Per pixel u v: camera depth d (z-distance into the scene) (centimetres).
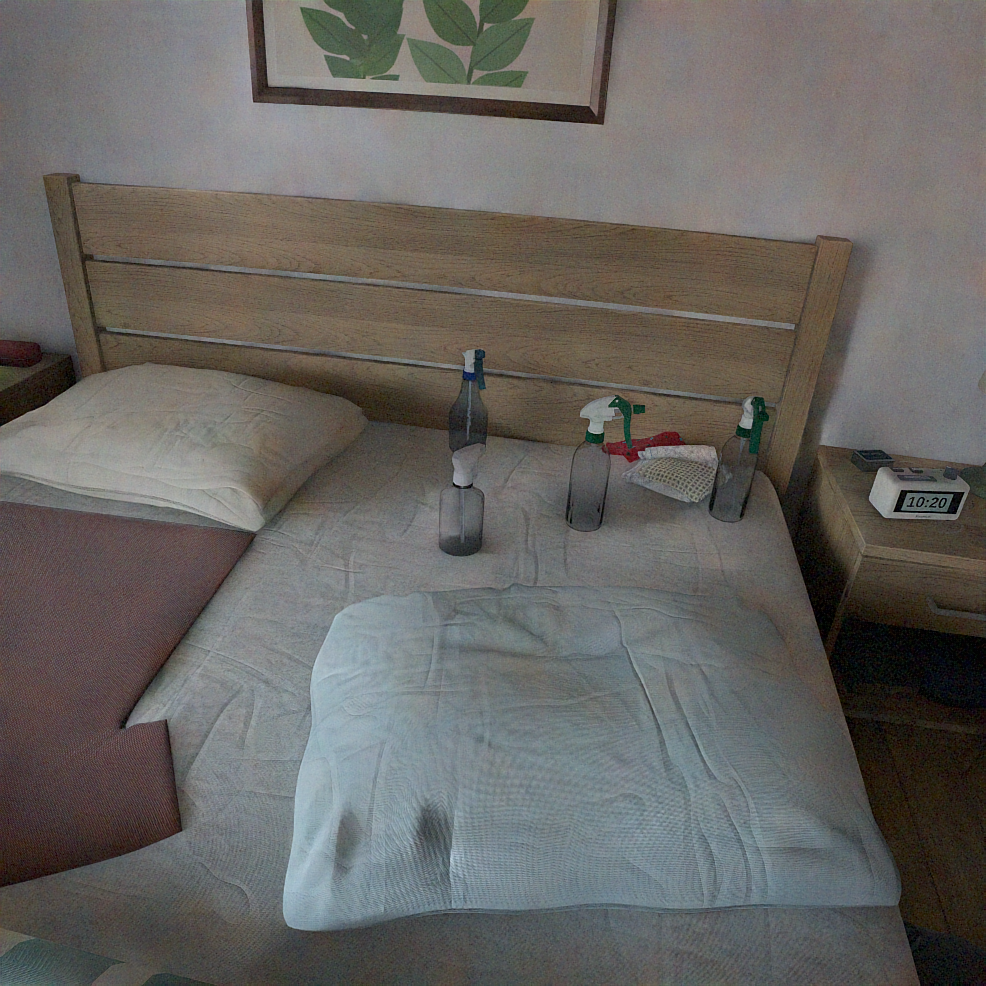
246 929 68.8
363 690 80.8
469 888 66.3
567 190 147.9
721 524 137.9
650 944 69.9
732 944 70.1
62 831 75.6
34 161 163.1
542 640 90.1
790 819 70.4
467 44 137.2
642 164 143.2
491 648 87.8
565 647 90.4
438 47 138.3
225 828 78.0
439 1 134.4
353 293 160.4
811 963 68.7
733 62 132.3
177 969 65.1
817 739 78.0
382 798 69.9
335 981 65.4
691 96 136.1
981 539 130.3
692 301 149.1
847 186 138.7
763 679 84.4
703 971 67.7
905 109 130.8
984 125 129.6
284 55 143.4
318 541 125.9
